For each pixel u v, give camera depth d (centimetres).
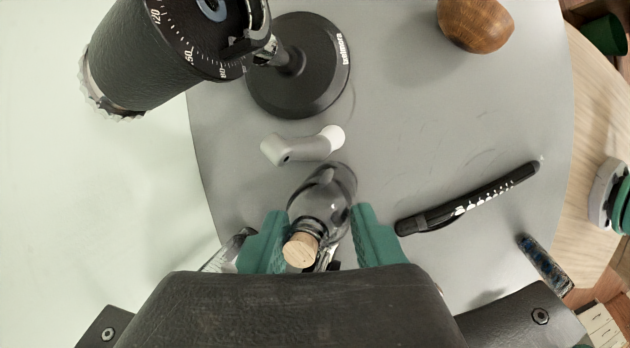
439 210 16.1
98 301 8.9
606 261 23.8
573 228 27.0
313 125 17.6
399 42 14.2
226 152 20.3
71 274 7.4
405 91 15.2
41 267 5.2
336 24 14.8
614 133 17.9
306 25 14.1
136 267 13.2
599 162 21.5
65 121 7.9
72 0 5.5
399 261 6.6
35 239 5.2
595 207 21.8
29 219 5.0
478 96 13.8
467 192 16.1
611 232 22.2
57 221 7.2
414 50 14.1
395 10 13.4
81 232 9.0
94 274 9.3
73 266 7.8
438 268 18.7
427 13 12.8
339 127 16.8
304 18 14.1
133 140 14.1
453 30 10.2
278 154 8.5
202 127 20.2
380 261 6.7
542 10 9.2
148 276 14.2
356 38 14.8
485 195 14.6
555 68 10.6
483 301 18.6
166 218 17.3
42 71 5.3
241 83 18.0
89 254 9.3
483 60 12.8
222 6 5.7
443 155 15.8
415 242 18.5
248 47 5.5
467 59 13.2
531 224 15.1
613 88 15.3
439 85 14.4
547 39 10.0
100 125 10.9
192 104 19.8
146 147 15.4
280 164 8.9
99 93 5.4
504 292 17.7
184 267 18.5
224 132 19.8
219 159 20.8
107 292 9.9
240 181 20.9
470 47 10.5
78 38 7.4
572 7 39.4
